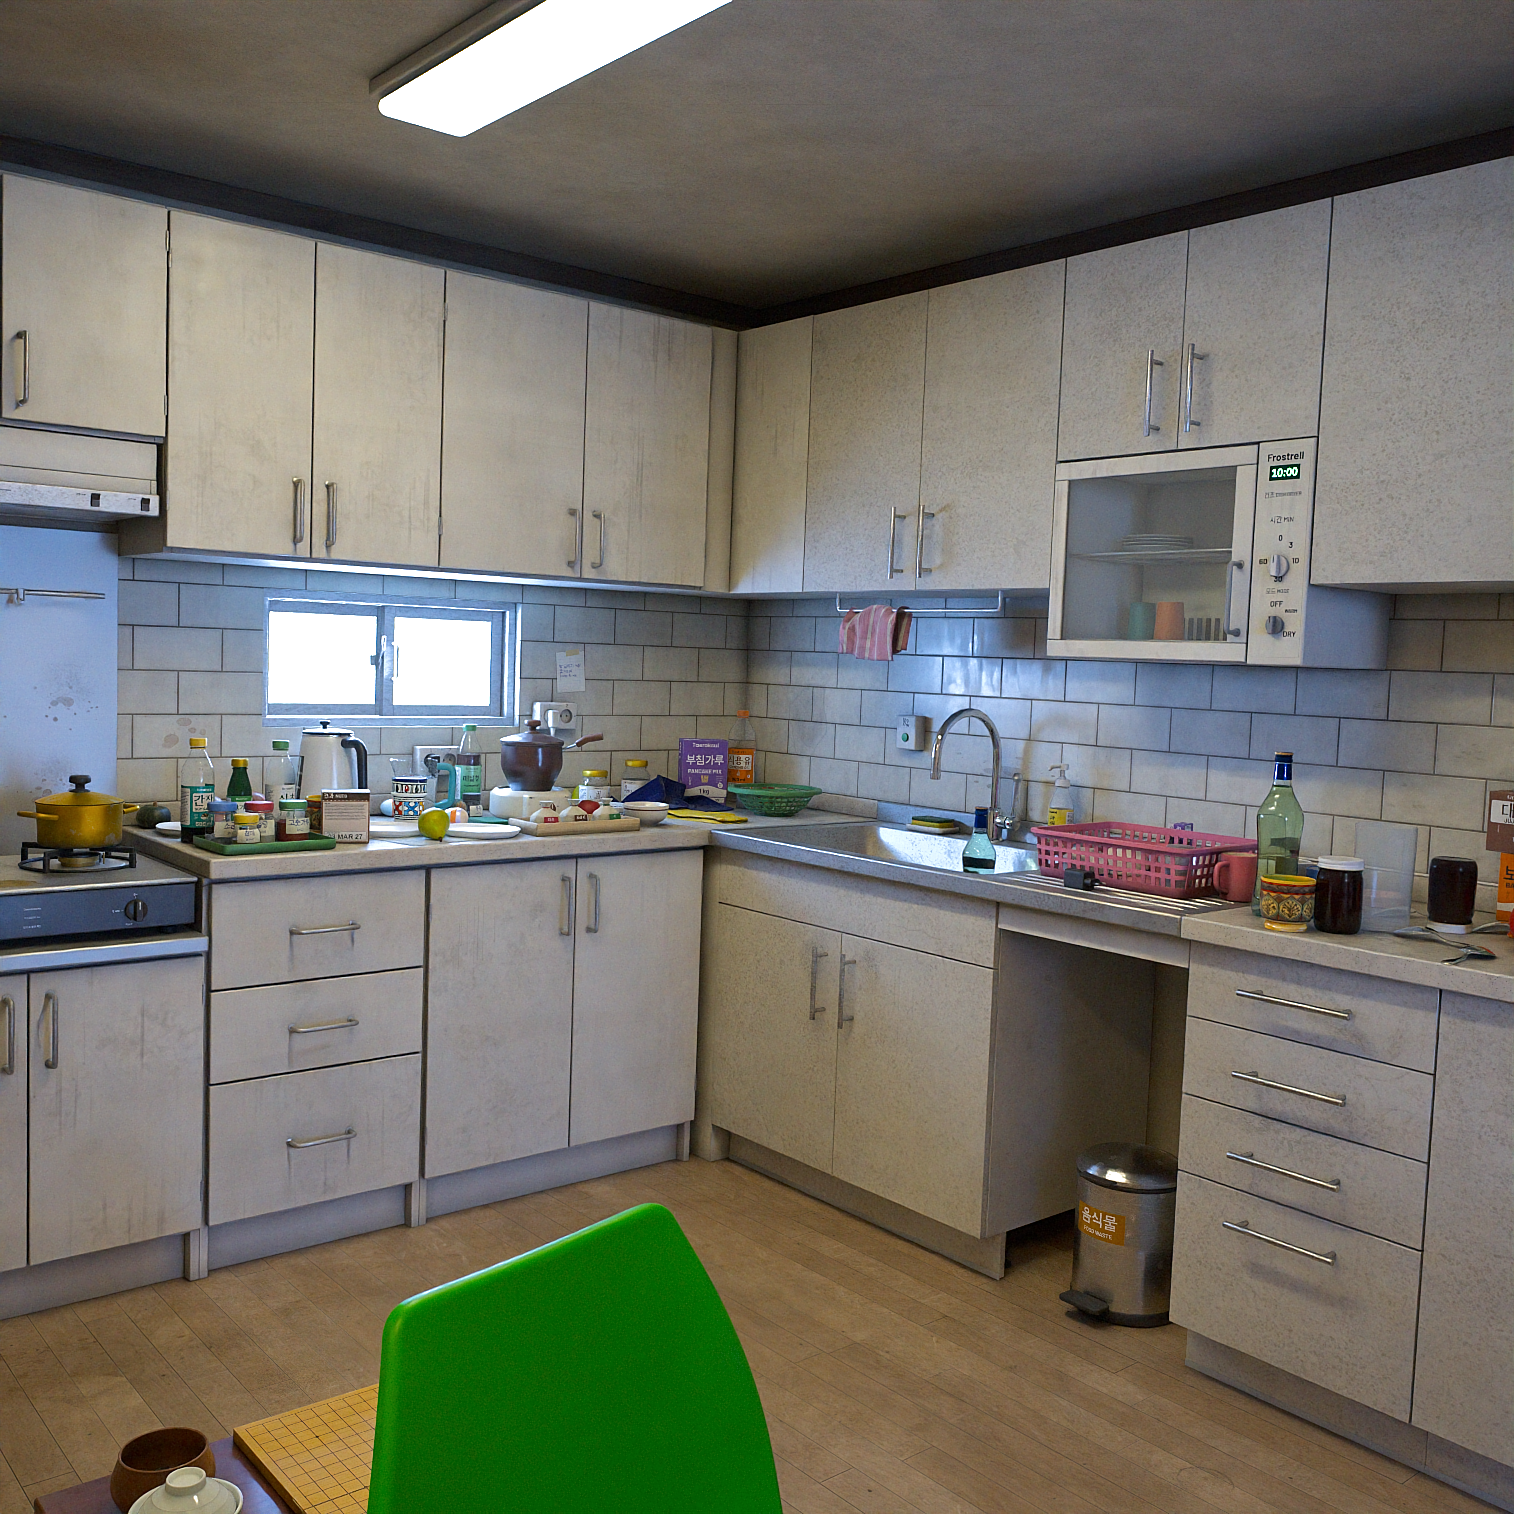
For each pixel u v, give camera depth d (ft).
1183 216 10.584
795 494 12.384
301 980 9.894
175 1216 9.388
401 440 10.877
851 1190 11.149
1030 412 10.442
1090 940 9.156
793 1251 10.393
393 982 10.251
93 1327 8.866
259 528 10.244
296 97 9.047
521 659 12.869
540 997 11.043
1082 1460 7.785
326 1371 8.439
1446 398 8.183
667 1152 12.152
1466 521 8.109
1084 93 8.533
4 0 7.797
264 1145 9.736
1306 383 8.824
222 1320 9.021
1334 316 8.680
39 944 8.900
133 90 9.026
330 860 9.813
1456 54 7.810
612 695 13.517
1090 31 7.698
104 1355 8.528
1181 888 9.271
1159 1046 10.953
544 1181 11.388
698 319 13.854
